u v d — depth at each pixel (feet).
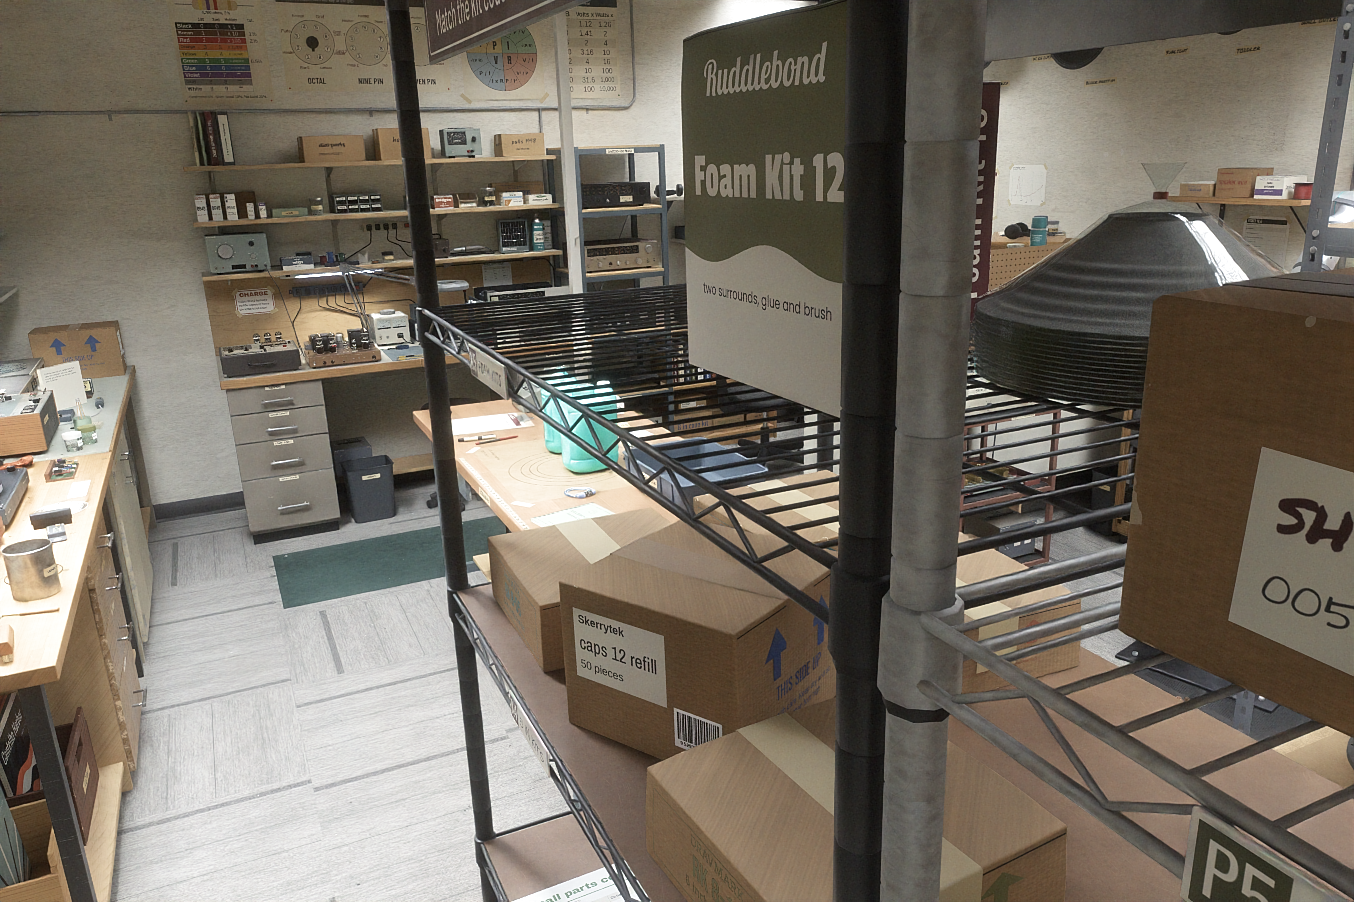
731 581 3.004
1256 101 14.279
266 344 16.255
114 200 16.089
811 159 2.050
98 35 15.450
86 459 11.402
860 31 1.150
